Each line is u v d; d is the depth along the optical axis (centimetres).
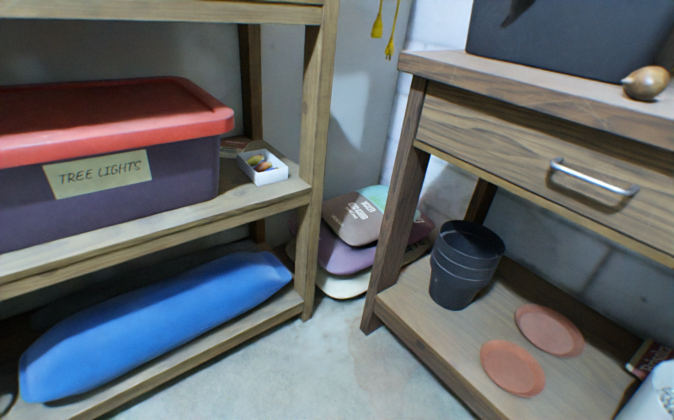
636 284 94.7
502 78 53.1
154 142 59.1
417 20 126.4
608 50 53.6
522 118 55.4
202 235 73.2
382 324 115.6
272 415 89.8
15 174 52.1
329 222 119.3
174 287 88.2
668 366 66.8
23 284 56.5
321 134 78.9
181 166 67.6
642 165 45.0
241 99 105.0
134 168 62.3
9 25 68.1
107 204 63.1
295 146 126.5
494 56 67.2
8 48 69.6
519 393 77.8
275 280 101.6
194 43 89.6
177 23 85.1
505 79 52.8
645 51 50.7
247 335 100.2
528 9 59.9
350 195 129.5
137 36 81.5
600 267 100.7
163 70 88.4
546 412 76.3
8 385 80.1
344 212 120.0
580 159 50.5
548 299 106.0
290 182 86.6
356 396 95.8
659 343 94.2
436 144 70.0
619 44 52.3
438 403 96.1
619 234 49.4
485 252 96.9
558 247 108.6
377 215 122.0
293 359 103.6
